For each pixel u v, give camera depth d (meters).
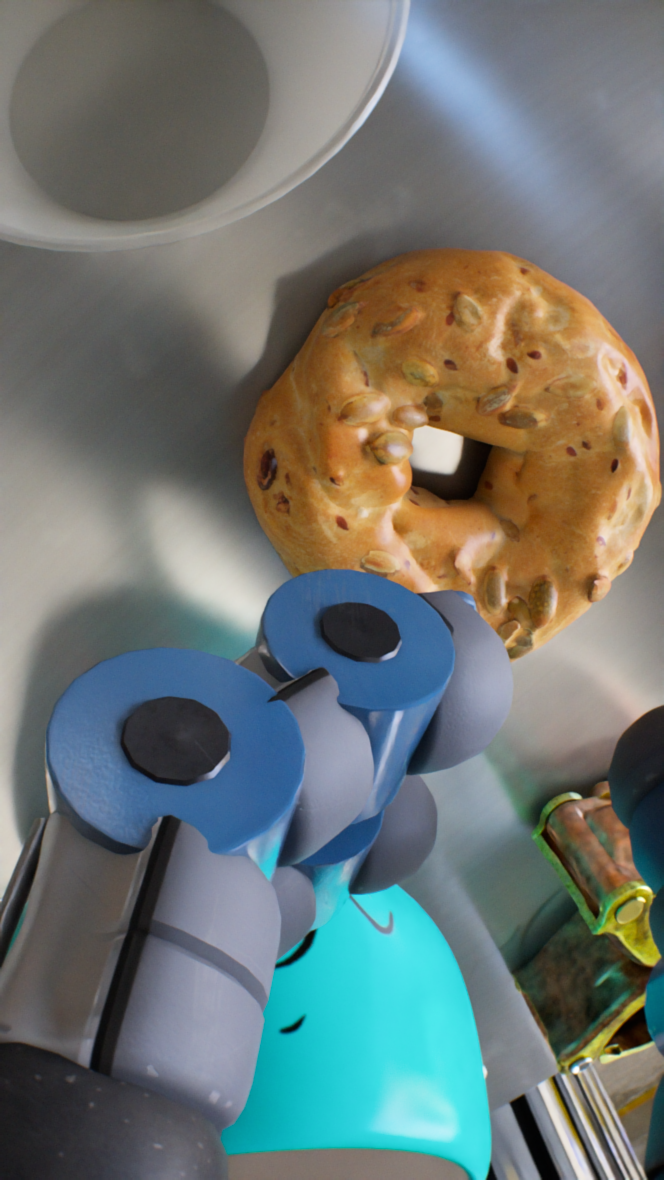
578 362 0.149
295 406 0.156
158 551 0.180
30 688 0.186
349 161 0.153
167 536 0.179
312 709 0.076
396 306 0.142
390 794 0.093
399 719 0.080
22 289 0.150
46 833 0.064
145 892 0.056
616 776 0.114
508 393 0.151
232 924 0.059
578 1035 0.227
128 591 0.182
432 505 0.173
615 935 0.199
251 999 0.057
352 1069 0.125
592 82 0.153
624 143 0.161
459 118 0.153
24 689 0.186
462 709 0.087
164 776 0.065
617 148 0.161
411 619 0.089
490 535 0.171
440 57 0.146
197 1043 0.050
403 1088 0.127
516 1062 0.302
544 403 0.155
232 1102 0.052
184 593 0.185
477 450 0.186
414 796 0.110
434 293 0.143
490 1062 0.297
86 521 0.173
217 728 0.070
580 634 0.213
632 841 0.109
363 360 0.150
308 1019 0.131
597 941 0.241
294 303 0.164
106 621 0.184
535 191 0.163
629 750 0.113
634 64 0.153
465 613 0.093
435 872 0.238
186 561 0.182
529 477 0.169
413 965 0.156
